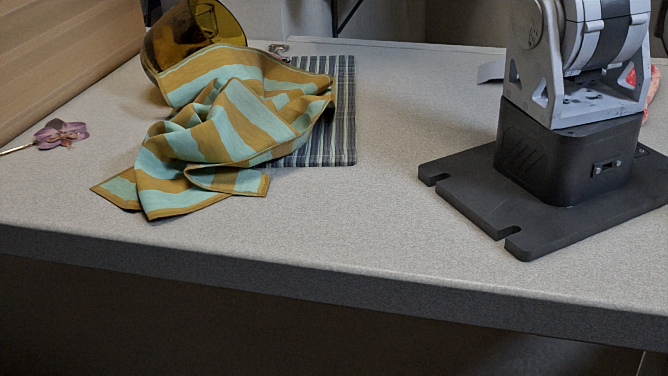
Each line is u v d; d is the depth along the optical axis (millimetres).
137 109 644
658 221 464
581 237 447
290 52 759
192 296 915
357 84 678
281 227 472
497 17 2155
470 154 532
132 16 749
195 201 500
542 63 432
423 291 426
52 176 541
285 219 480
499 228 447
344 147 559
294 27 832
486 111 617
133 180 529
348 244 453
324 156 547
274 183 522
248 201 501
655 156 521
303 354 923
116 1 716
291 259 442
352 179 523
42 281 979
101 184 526
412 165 539
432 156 550
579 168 449
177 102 595
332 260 439
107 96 672
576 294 404
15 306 1029
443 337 841
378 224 471
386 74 697
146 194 483
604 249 439
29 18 597
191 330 955
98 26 693
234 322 922
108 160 561
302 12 858
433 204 490
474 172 509
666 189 481
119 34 730
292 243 455
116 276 932
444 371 873
